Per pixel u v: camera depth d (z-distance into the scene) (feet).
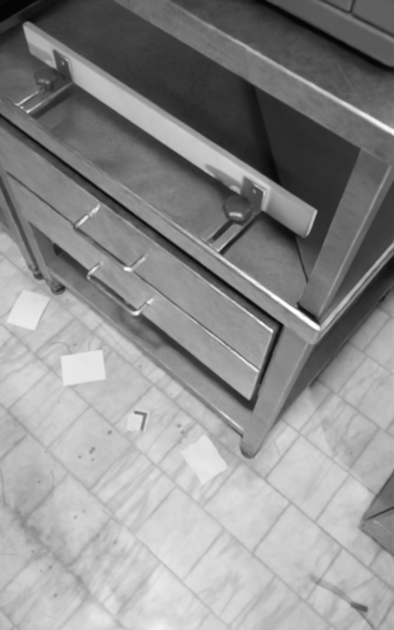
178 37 1.596
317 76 1.405
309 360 4.260
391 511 3.322
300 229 2.388
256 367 2.937
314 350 4.305
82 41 3.096
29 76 2.948
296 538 4.143
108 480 4.300
